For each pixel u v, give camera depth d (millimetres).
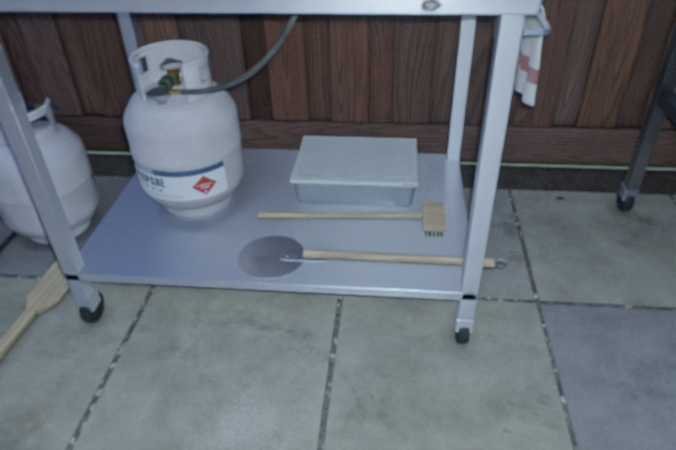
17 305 1678
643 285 1687
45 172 1329
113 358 1513
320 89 2183
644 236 1871
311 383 1431
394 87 2130
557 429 1312
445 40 2028
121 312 1645
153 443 1307
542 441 1289
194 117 1475
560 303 1640
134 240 1594
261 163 1915
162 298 1687
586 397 1381
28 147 1264
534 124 2166
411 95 2143
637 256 1792
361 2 990
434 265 1482
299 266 1487
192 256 1532
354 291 1429
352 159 1741
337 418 1348
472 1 972
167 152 1492
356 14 1985
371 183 1643
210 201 1618
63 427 1346
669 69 1661
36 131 1776
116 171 2311
